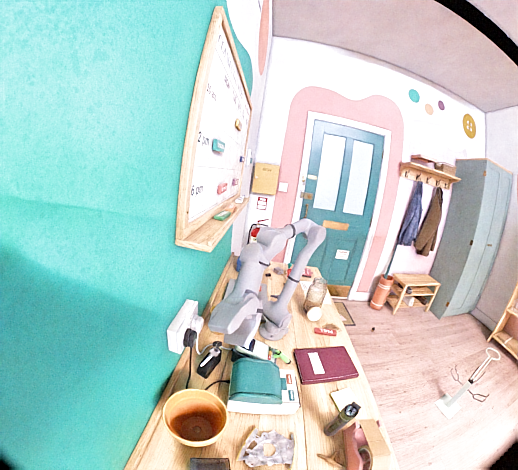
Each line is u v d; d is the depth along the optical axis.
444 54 1.126
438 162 1.730
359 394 0.398
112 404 0.170
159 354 0.359
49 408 0.068
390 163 1.909
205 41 0.354
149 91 0.237
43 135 0.104
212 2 0.322
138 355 0.271
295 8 1.325
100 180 0.186
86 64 0.124
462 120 1.677
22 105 0.077
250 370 0.420
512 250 1.077
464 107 1.639
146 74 0.219
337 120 1.906
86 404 0.121
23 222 0.095
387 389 0.853
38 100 0.090
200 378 0.456
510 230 1.161
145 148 0.263
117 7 0.123
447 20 0.728
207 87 0.416
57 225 0.132
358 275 2.097
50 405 0.071
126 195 0.238
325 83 1.874
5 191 0.077
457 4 0.493
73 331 0.140
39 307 0.103
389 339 1.402
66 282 0.141
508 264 1.095
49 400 0.074
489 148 1.575
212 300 0.854
